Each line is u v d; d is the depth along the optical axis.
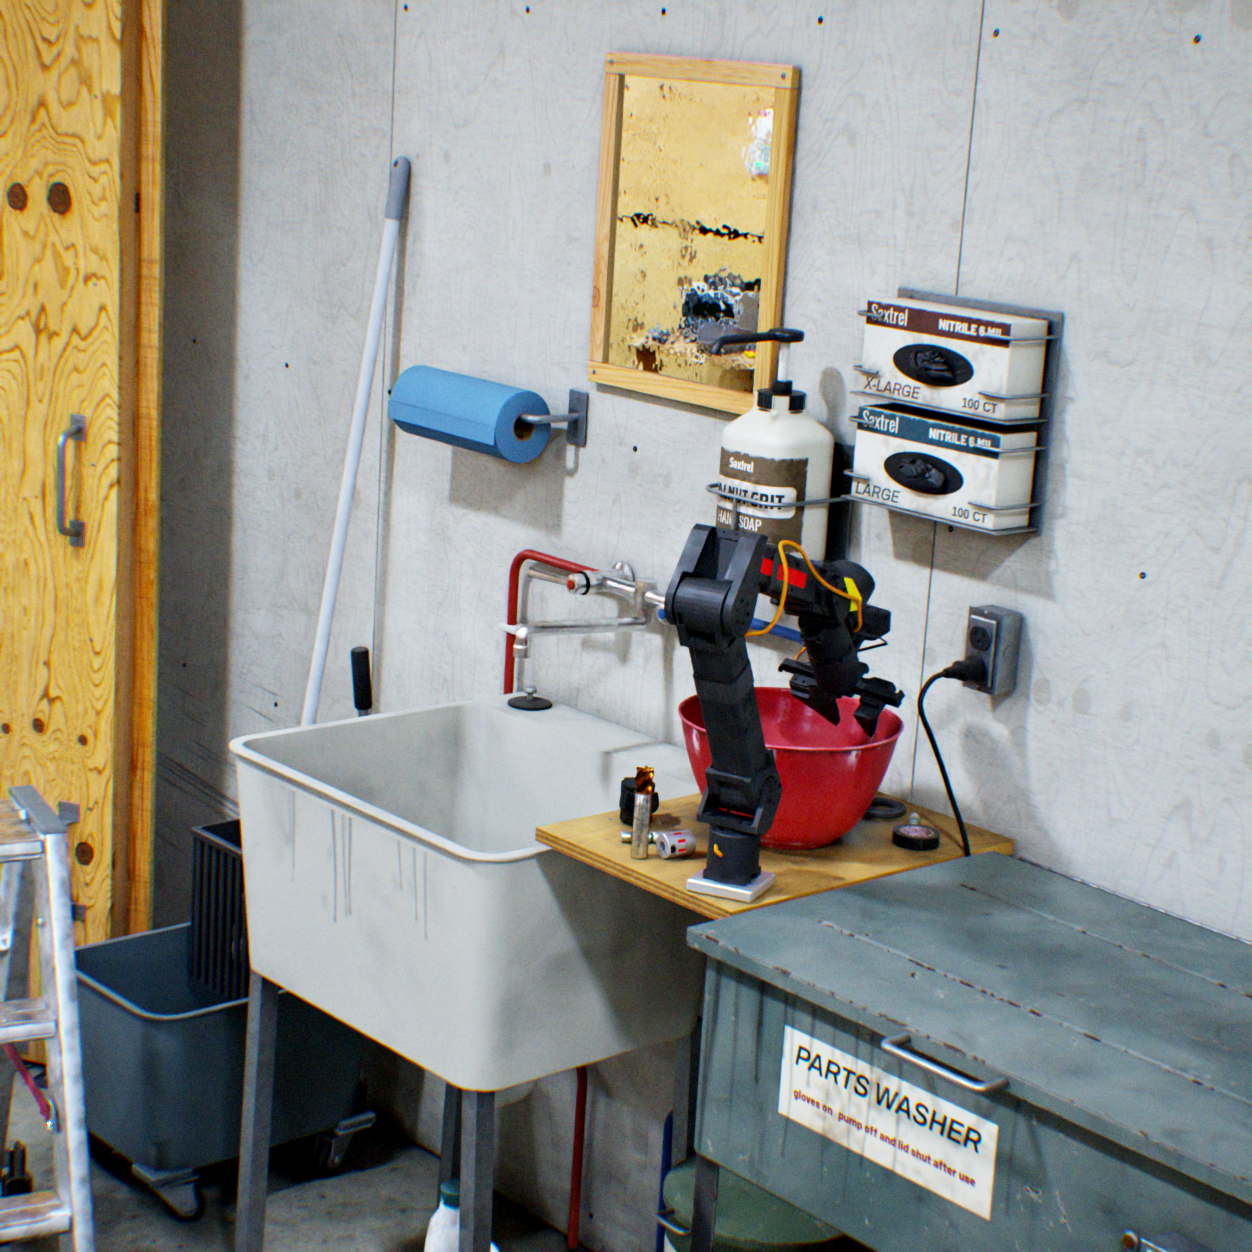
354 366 4.181
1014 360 3.033
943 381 3.101
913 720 3.312
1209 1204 2.311
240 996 4.090
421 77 3.960
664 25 3.529
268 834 3.497
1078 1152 2.421
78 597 4.292
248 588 4.501
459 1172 3.965
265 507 4.430
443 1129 3.956
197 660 4.658
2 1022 3.373
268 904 3.529
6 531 4.317
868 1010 2.594
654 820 3.181
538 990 3.242
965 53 3.126
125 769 4.375
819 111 3.323
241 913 4.070
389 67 4.020
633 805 3.124
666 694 3.678
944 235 3.182
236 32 4.336
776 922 2.827
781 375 3.310
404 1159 4.246
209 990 4.290
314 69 4.175
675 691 3.662
